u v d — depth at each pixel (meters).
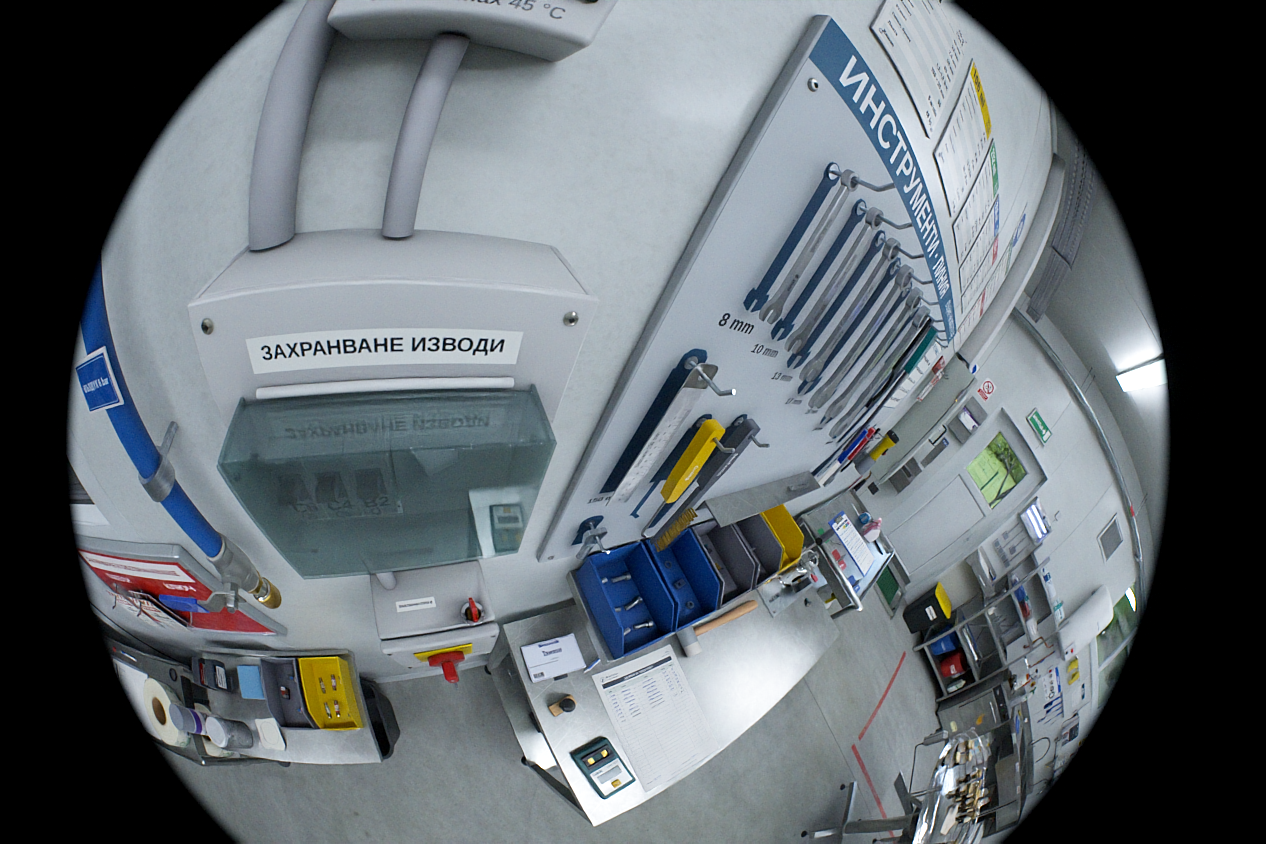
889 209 0.180
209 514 0.130
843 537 1.345
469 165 0.100
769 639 0.804
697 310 0.205
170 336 0.052
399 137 0.067
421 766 0.758
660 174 0.135
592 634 0.493
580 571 0.529
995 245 0.321
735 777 1.103
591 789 0.418
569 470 0.310
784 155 0.129
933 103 0.088
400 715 0.877
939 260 0.269
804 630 0.863
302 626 0.338
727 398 0.305
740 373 0.281
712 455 0.390
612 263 0.169
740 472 0.486
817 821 0.871
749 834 0.831
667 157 0.128
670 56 0.082
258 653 0.342
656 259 0.177
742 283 0.200
